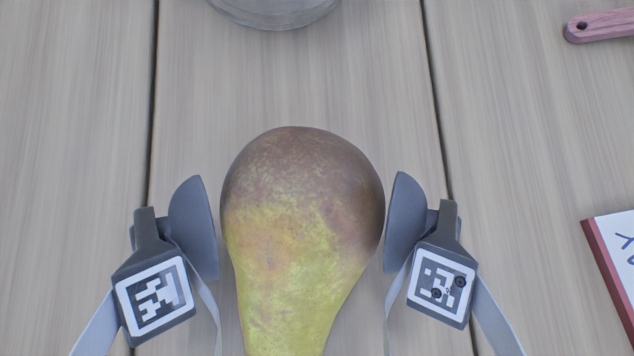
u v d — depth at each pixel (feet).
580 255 0.738
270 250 0.504
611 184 0.786
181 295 0.423
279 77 0.778
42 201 0.666
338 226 0.501
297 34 0.810
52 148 0.692
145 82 0.746
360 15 0.839
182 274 0.420
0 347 0.603
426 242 0.430
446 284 0.425
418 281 0.442
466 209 0.740
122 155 0.701
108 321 0.377
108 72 0.742
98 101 0.725
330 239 0.501
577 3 0.906
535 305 0.703
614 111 0.835
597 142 0.810
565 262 0.731
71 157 0.691
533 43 0.864
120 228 0.666
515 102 0.818
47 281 0.634
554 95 0.832
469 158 0.771
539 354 0.680
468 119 0.795
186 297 0.427
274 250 0.502
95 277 0.642
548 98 0.828
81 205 0.671
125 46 0.761
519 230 0.739
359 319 0.664
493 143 0.786
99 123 0.713
